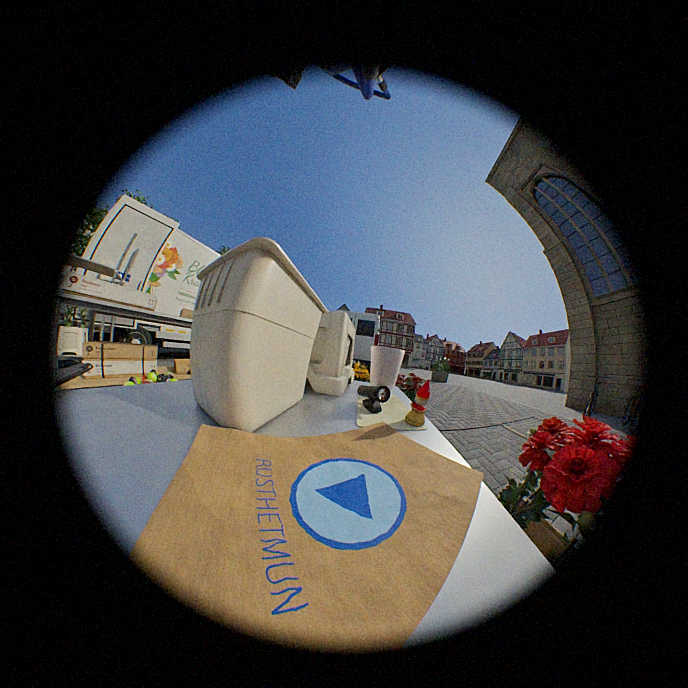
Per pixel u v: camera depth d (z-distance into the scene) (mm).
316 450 126
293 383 224
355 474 94
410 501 55
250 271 82
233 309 83
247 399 111
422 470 93
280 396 184
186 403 90
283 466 86
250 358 111
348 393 413
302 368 254
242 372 103
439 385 4395
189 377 579
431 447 138
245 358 104
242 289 83
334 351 379
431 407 1735
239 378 99
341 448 138
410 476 87
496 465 284
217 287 82
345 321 390
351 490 73
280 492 55
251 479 55
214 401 91
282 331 161
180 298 876
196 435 56
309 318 233
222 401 89
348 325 436
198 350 92
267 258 89
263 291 103
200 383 95
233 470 53
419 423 204
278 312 140
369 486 78
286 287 138
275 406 171
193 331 94
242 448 83
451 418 1257
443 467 89
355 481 85
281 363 175
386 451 137
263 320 119
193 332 94
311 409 246
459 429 924
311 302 222
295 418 195
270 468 77
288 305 156
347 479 87
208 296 85
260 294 101
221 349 85
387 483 81
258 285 94
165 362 767
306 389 378
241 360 100
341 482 82
